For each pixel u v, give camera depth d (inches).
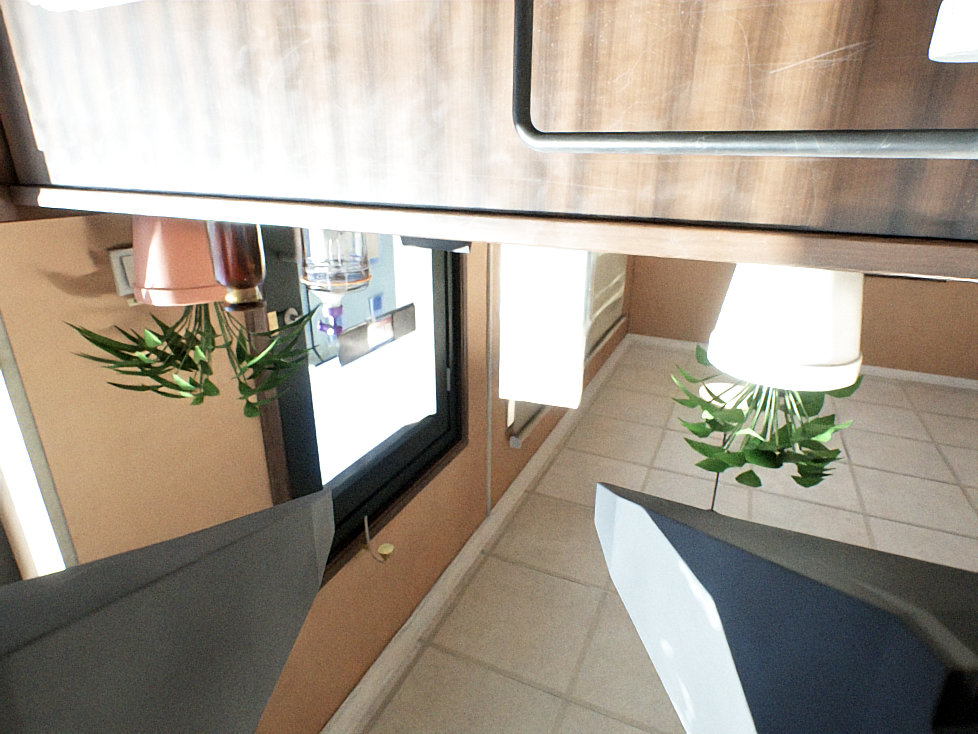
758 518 122.89
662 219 19.22
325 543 4.46
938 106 15.39
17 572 43.45
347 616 75.39
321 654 71.26
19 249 35.03
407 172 22.56
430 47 20.56
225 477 52.73
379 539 79.89
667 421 166.89
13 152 32.31
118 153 28.87
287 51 23.00
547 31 18.79
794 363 21.53
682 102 17.85
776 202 17.69
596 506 4.87
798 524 121.09
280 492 58.81
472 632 92.57
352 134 23.02
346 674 77.40
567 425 162.33
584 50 18.52
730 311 23.34
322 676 72.21
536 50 19.12
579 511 124.33
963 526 121.30
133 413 43.49
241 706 3.17
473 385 101.53
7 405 35.84
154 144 27.66
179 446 47.68
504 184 21.09
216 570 2.88
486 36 19.63
